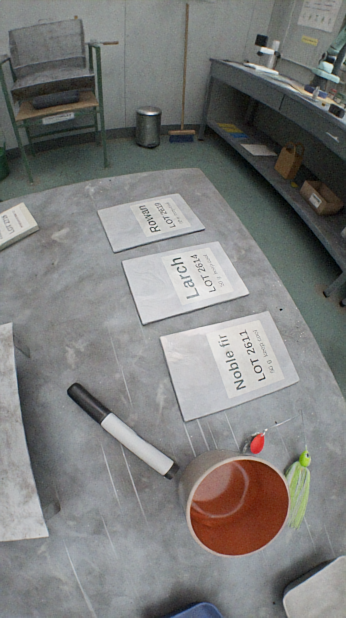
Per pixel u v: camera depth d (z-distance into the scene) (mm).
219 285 325
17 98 1293
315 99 1091
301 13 1072
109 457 222
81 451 222
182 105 1972
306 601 140
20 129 1823
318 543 178
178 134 2185
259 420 249
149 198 413
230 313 312
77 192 413
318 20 1002
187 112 2212
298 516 189
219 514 198
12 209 369
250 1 1196
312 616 126
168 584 160
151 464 210
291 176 1674
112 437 232
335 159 1578
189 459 226
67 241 353
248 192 1923
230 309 314
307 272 1533
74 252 343
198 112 2237
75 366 265
